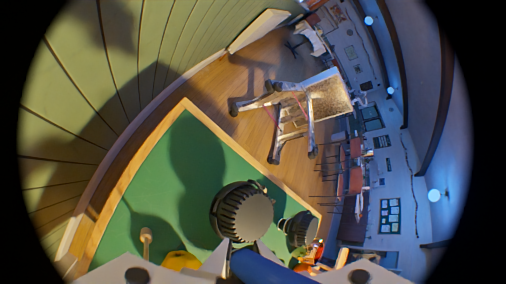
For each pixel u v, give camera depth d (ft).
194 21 1.126
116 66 0.686
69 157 0.591
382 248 5.593
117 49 0.560
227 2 1.164
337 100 4.081
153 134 0.652
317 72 12.308
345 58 15.875
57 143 0.395
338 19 11.444
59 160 0.457
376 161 11.426
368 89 17.234
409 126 8.493
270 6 2.343
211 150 0.869
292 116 4.760
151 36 0.793
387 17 3.852
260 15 2.439
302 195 5.582
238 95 4.222
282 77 6.390
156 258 0.477
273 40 7.120
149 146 0.627
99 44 0.379
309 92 4.574
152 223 0.538
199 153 0.814
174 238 0.588
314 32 6.545
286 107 5.336
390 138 10.966
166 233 0.569
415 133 7.129
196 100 3.284
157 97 2.285
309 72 10.052
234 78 4.257
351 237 7.978
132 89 1.219
